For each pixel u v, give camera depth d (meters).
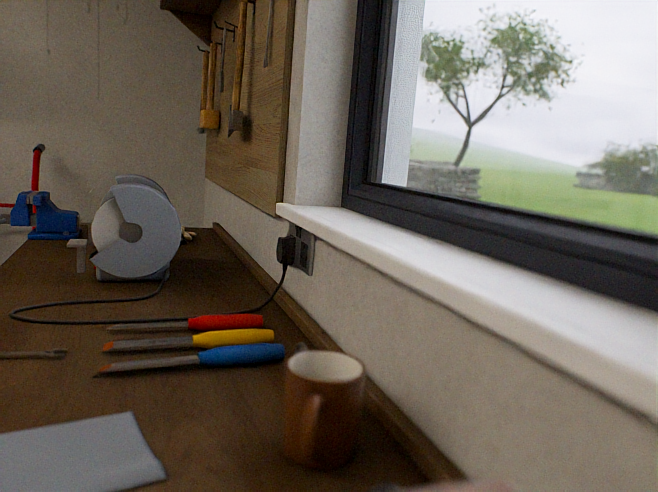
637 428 0.343
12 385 0.648
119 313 0.941
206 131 2.093
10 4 2.047
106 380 0.681
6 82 2.090
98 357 0.749
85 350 0.769
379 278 0.704
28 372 0.686
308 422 0.476
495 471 0.475
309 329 0.881
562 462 0.402
